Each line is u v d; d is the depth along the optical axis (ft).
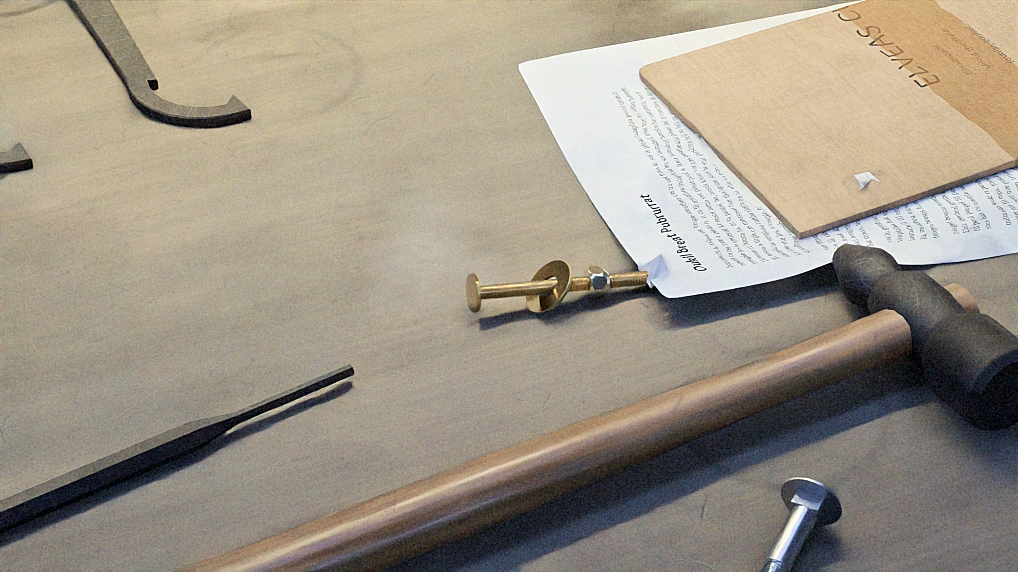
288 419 3.086
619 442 2.927
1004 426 3.021
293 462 3.020
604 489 2.971
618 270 3.325
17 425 3.085
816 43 3.734
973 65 3.694
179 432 3.014
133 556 2.890
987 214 3.411
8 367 3.179
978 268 3.315
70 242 3.398
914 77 3.670
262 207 3.457
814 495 2.873
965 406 2.985
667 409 2.965
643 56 3.749
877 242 3.360
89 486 2.955
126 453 2.984
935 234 3.375
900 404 3.089
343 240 3.391
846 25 3.791
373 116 3.640
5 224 3.435
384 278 3.319
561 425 3.067
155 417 3.093
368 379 3.147
